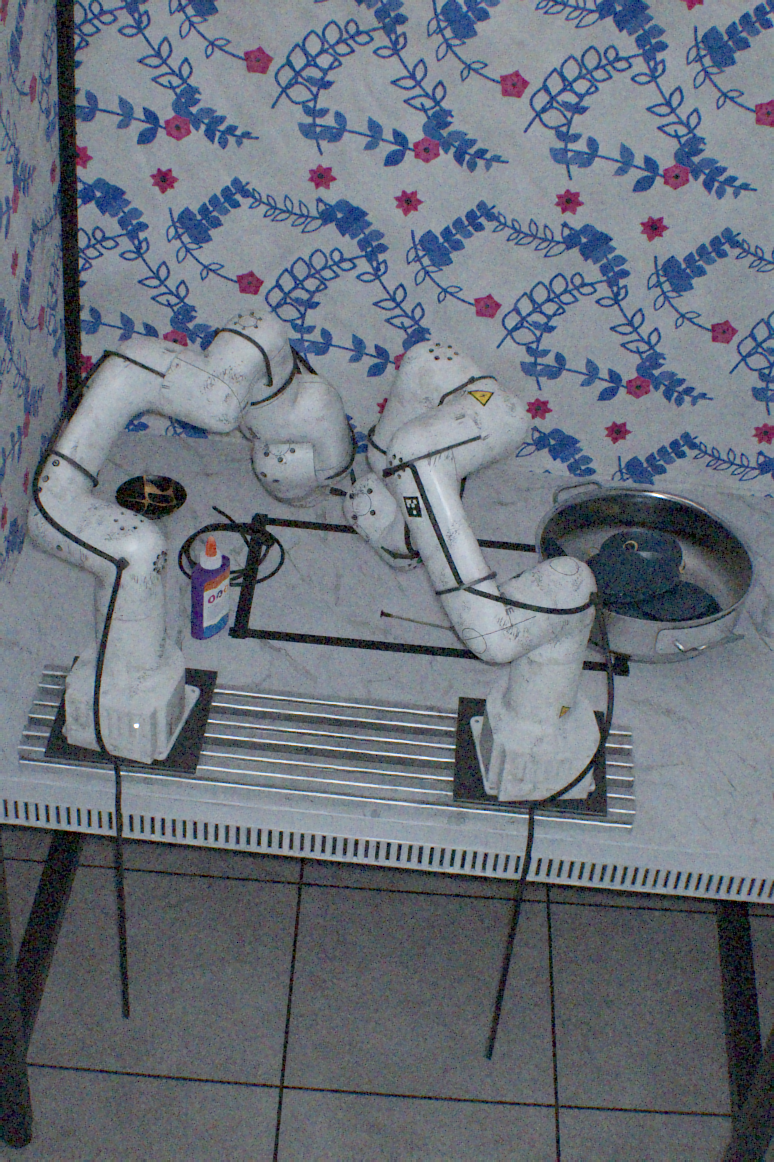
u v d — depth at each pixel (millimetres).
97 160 2363
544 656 1938
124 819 2042
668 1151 2648
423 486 1815
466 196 2354
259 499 2524
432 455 1816
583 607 1853
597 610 1902
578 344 2482
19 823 2061
